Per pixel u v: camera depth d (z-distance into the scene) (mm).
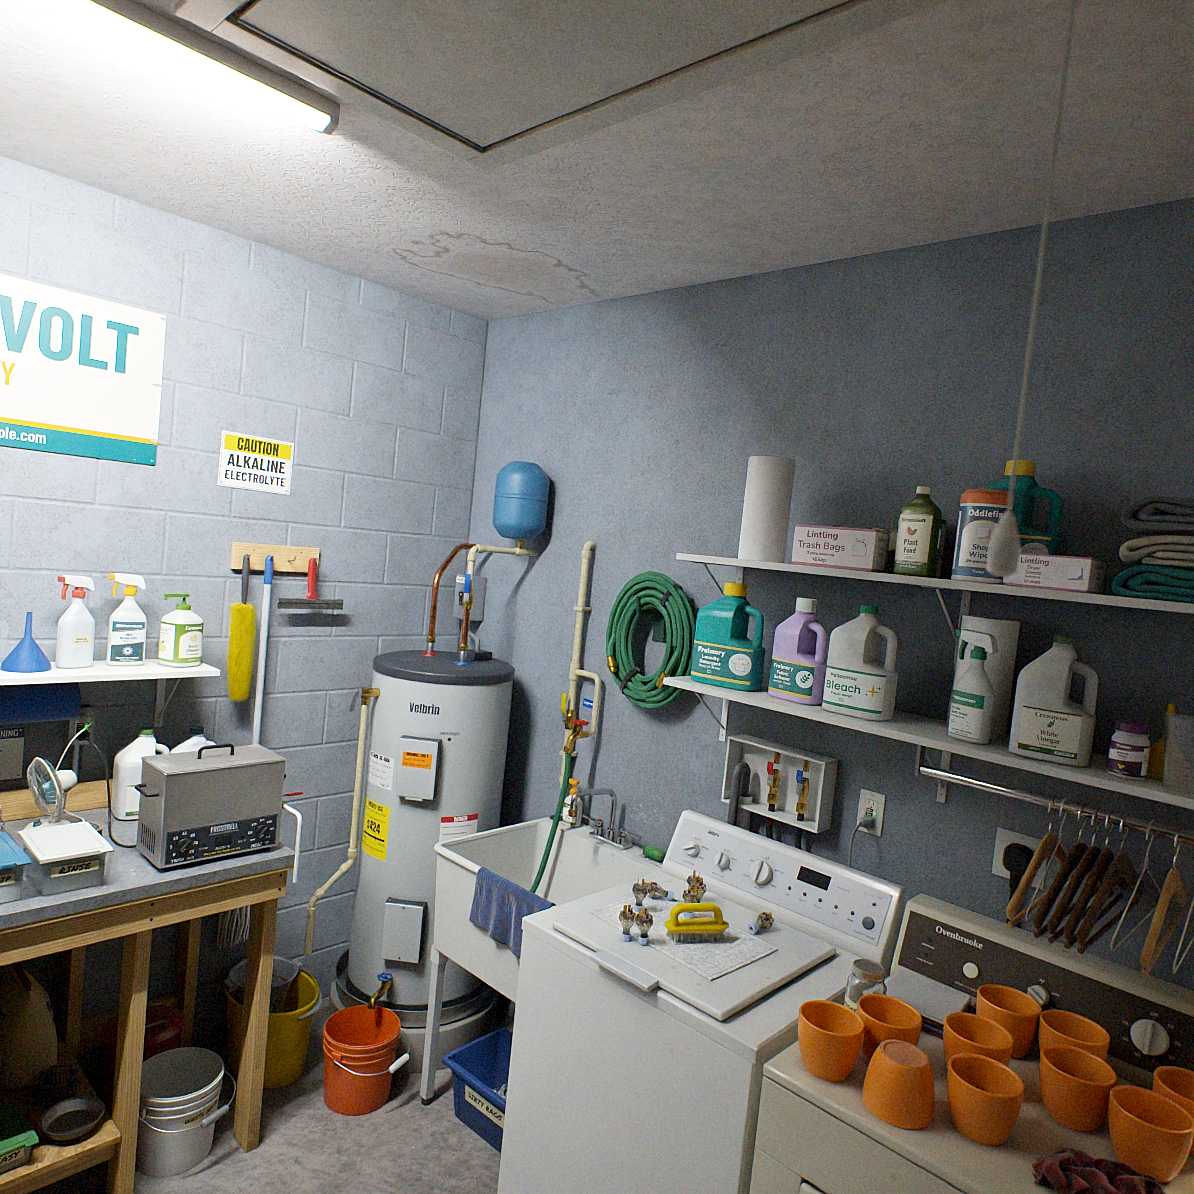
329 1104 2663
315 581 2992
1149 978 1732
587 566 3005
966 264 2160
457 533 3491
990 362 2112
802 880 2237
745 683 2307
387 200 2304
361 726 2921
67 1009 2530
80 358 2440
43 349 2373
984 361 2122
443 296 3192
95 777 2598
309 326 2933
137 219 2512
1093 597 1677
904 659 2242
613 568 2969
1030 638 2031
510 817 3308
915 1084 1447
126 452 2555
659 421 2844
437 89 1675
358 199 2317
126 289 2511
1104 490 1932
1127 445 1903
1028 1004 1748
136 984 2169
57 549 2457
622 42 1458
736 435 2629
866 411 2335
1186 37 1318
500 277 2888
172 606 2707
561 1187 1992
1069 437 1985
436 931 2680
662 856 2699
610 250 2519
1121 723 1686
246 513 2846
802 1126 1535
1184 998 1659
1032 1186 1335
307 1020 2781
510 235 2477
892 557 2189
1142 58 1380
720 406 2674
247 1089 2449
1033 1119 1505
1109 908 1766
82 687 2545
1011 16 1310
